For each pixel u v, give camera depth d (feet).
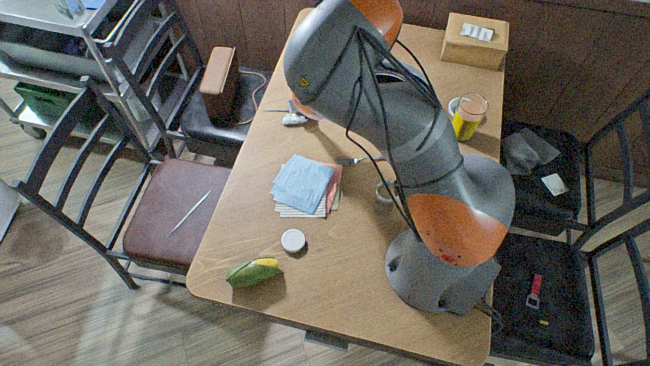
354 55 2.175
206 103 5.679
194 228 5.123
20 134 7.661
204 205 5.281
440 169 2.531
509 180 2.828
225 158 6.350
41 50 5.641
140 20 5.372
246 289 3.853
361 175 4.480
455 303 3.673
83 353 5.824
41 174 4.206
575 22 5.210
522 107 6.481
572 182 5.511
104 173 5.062
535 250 5.030
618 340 5.999
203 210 5.245
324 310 3.767
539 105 6.373
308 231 4.149
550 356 4.455
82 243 6.627
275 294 3.834
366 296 3.835
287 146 4.657
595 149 6.827
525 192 5.426
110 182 7.184
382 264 3.989
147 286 6.298
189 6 6.440
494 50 5.025
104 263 6.468
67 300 6.182
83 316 6.071
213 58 5.778
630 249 4.654
